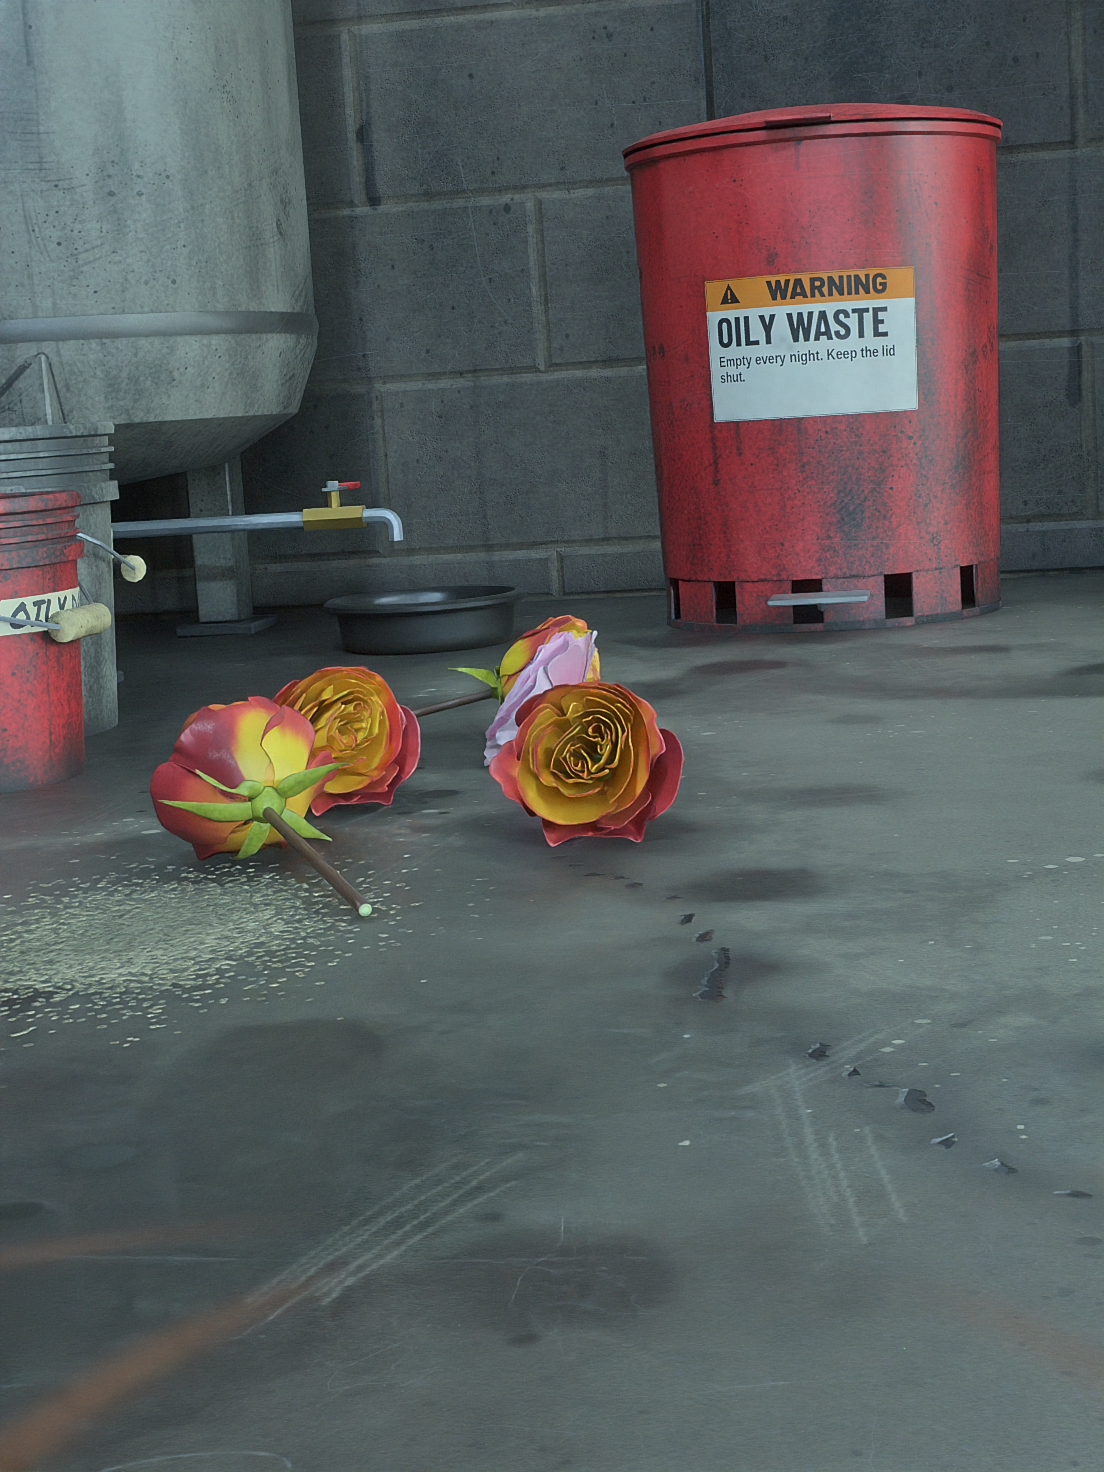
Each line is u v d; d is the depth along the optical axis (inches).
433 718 66.91
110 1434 20.45
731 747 57.77
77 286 78.08
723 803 49.97
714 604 85.58
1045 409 99.40
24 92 76.68
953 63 97.81
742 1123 28.03
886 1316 21.94
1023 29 97.10
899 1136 27.16
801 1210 24.93
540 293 102.51
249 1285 23.80
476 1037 32.65
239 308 82.26
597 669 61.26
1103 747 54.06
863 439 82.18
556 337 102.56
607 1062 30.99
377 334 103.97
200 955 38.63
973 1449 19.09
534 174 101.62
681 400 85.05
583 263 101.84
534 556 104.34
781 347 81.91
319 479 105.47
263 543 106.42
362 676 52.03
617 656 79.93
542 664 55.68
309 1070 31.54
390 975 36.59
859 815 47.55
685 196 82.98
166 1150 28.44
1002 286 98.92
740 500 83.77
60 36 76.92
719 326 82.93
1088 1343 21.02
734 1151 27.01
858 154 80.50
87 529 67.37
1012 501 100.27
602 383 102.56
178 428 82.26
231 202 81.75
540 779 45.47
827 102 98.96
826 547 82.89
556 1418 20.20
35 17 76.54
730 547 84.40
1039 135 97.66
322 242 103.73
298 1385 21.24
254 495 106.13
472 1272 23.76
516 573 104.58
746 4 98.89
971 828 45.40
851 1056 30.53
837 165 80.51
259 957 38.40
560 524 103.88
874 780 51.62
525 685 55.31
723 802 50.09
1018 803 47.72
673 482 86.47
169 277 79.79
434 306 103.32
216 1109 30.01
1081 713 59.63
